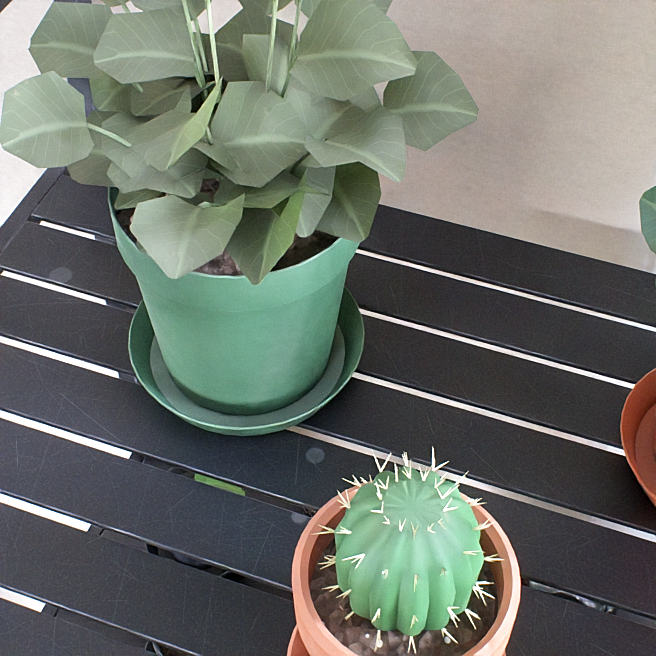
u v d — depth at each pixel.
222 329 0.628
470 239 0.805
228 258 0.618
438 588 0.477
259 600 0.618
